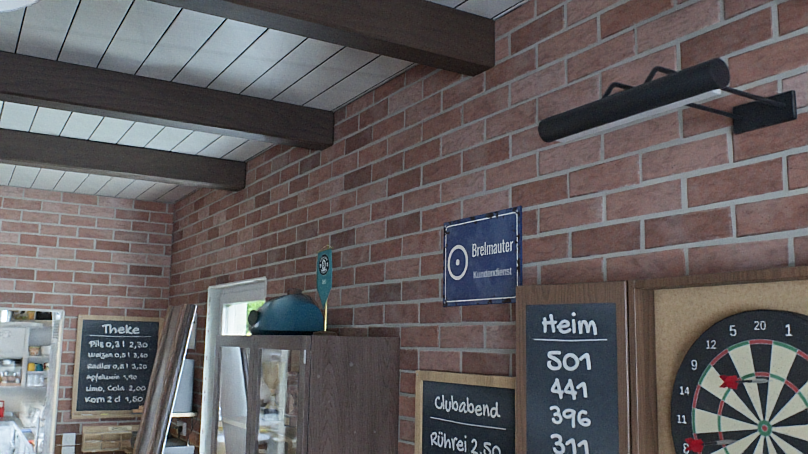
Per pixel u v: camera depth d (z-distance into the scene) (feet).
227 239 14.988
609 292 5.727
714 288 5.229
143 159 13.395
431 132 8.764
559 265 6.705
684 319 5.420
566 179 6.741
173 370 10.943
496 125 7.699
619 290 5.671
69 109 9.475
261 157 13.728
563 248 6.682
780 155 4.975
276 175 12.985
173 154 13.683
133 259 18.278
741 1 5.329
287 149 12.648
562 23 6.974
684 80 3.901
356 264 10.102
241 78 9.804
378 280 9.518
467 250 7.878
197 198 17.200
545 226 6.916
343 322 10.256
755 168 5.124
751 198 5.133
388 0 7.199
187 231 17.681
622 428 5.514
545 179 6.982
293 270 11.928
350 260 10.249
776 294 4.823
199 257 16.593
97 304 17.724
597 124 4.497
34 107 11.175
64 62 9.275
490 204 7.669
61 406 17.050
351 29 6.957
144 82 9.740
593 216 6.404
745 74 5.252
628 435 5.478
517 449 6.123
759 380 4.575
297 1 6.694
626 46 6.254
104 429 17.434
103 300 17.804
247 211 14.116
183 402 15.533
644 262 5.880
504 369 7.231
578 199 6.591
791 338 4.576
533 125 7.212
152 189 17.231
